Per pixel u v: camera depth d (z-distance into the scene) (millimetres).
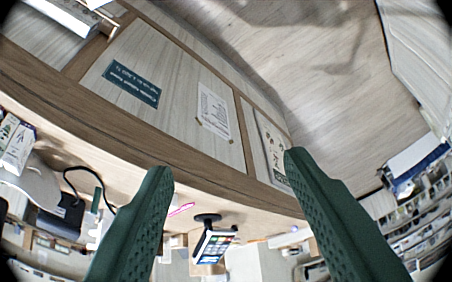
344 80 1306
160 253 617
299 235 1395
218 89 786
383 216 3435
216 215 553
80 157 296
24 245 1202
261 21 961
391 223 3293
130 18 535
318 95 1422
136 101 409
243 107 898
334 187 62
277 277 1383
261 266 1324
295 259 1755
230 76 991
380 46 1038
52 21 274
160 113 454
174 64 619
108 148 299
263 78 1279
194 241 669
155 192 79
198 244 488
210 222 562
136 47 499
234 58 1147
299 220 774
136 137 359
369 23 909
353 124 1740
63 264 1781
